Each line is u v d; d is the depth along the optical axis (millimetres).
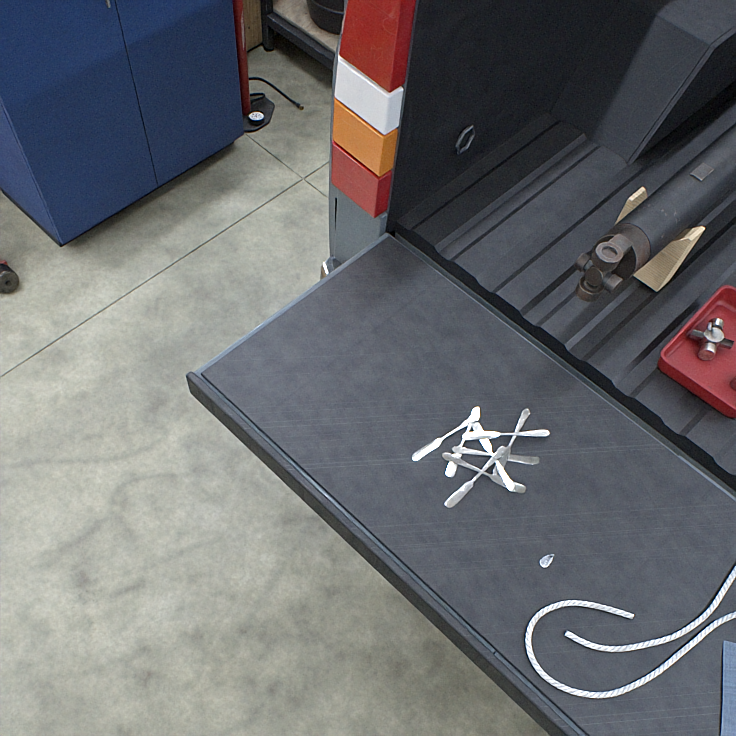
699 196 1156
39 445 2116
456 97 1188
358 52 1052
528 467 1116
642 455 1133
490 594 1025
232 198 2569
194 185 2588
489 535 1064
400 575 1032
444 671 1883
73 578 1948
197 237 2484
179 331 2312
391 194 1253
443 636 1922
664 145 1452
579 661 989
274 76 2859
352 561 2002
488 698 1858
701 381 1195
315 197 2588
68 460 2099
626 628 1012
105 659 1860
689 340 1230
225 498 2068
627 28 1373
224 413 1140
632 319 1249
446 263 1307
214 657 1873
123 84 2115
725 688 977
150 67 2141
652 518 1087
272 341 1197
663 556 1061
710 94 1489
